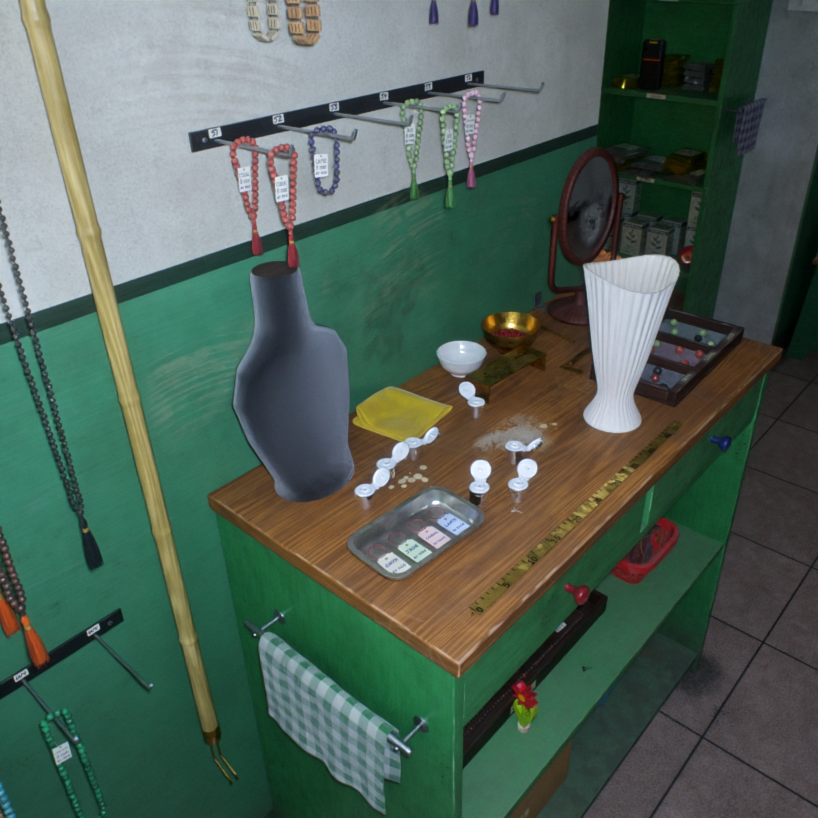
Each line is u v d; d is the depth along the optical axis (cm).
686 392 124.9
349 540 94.0
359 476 108.6
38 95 73.7
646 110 298.5
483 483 103.0
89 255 78.0
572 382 129.9
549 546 95.4
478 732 120.5
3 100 71.6
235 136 90.8
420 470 109.6
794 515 229.6
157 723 113.8
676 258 299.1
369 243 114.2
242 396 94.8
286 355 96.0
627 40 281.7
